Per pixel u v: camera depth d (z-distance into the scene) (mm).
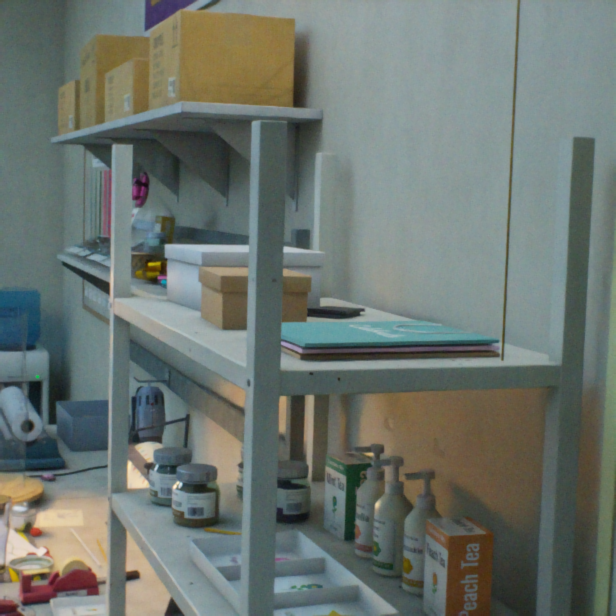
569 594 1388
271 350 1232
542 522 1394
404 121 1908
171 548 1733
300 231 2228
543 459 1506
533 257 1527
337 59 2193
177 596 1570
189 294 1876
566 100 1450
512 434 1581
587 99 1407
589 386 1406
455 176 1737
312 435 2156
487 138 1643
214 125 2349
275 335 1232
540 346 1511
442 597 1440
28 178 5641
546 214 1496
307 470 1897
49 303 5735
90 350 4941
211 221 3062
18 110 5594
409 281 1893
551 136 1484
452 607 1433
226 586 1503
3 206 5615
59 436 3894
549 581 1379
